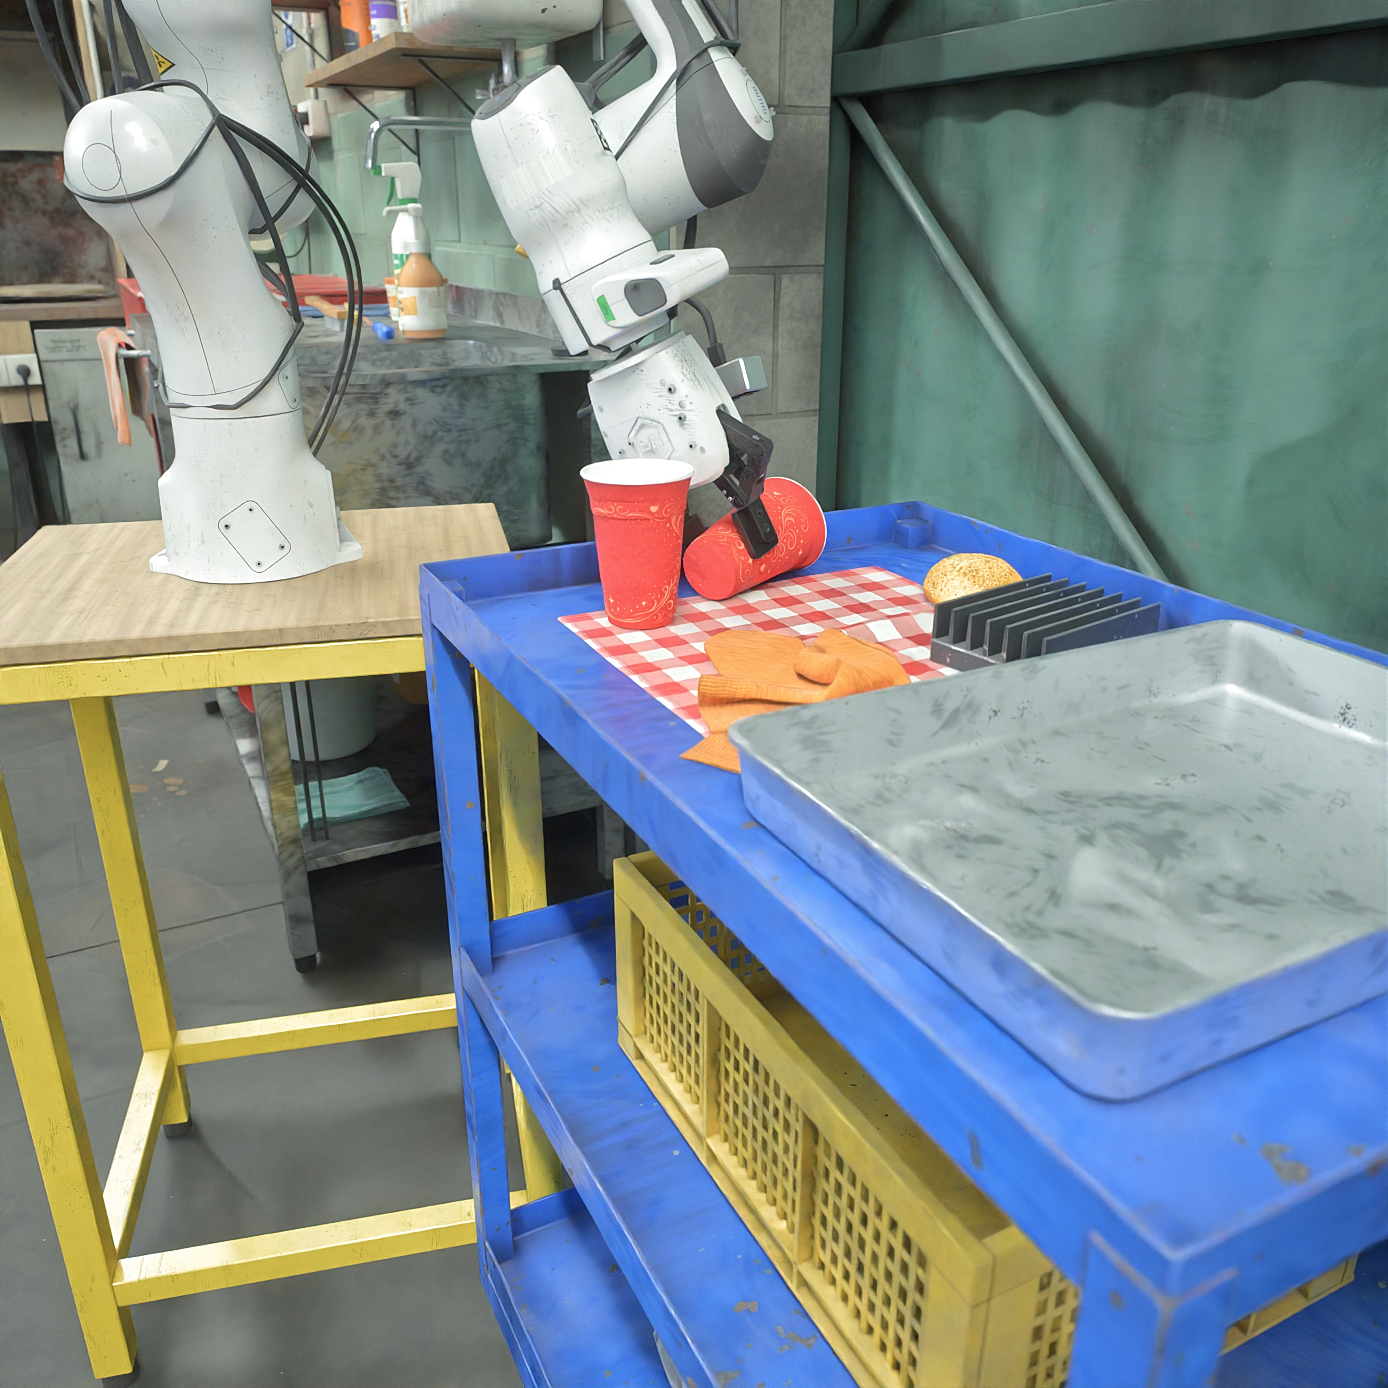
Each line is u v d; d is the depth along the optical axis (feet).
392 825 6.143
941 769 2.116
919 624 2.819
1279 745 2.210
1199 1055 1.343
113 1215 3.995
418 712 7.519
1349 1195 1.099
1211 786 2.053
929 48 4.734
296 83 11.357
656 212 2.901
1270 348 3.769
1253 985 1.304
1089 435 4.543
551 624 2.865
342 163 10.259
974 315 4.988
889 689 2.079
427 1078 5.287
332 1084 5.252
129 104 2.875
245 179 3.146
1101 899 1.718
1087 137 4.271
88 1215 3.623
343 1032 4.960
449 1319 4.141
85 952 6.185
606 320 2.719
